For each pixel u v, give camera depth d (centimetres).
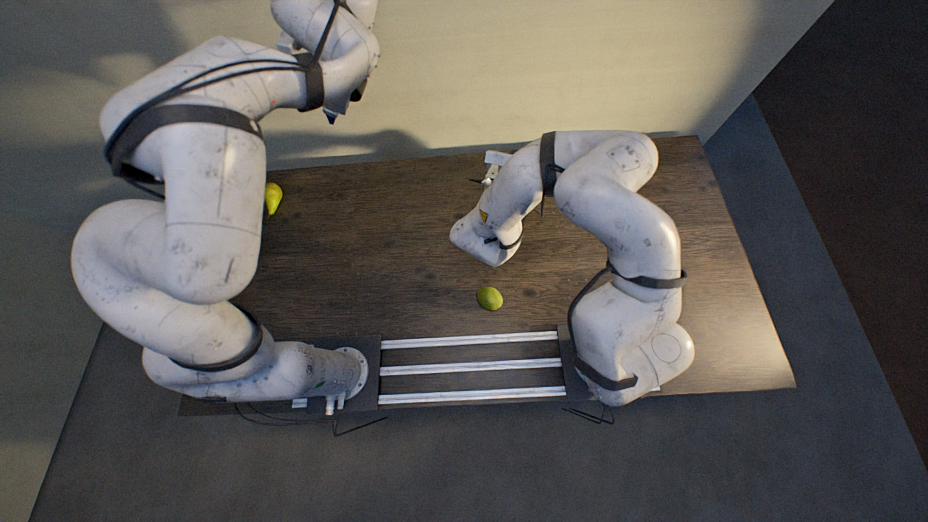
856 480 131.4
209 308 37.2
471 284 88.2
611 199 35.1
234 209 29.5
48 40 73.3
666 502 133.5
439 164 103.9
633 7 69.8
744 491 132.9
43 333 156.0
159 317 33.6
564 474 139.8
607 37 76.0
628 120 101.1
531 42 76.9
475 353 81.4
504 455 144.1
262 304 90.3
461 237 69.3
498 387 78.1
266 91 35.6
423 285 89.1
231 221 29.6
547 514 135.0
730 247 86.9
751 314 80.1
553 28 73.9
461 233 68.8
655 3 69.1
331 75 39.3
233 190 29.0
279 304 90.0
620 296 42.8
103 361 173.3
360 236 96.1
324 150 111.5
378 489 142.6
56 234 162.6
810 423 140.0
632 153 39.6
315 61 37.1
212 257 28.9
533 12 70.5
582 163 38.7
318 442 151.3
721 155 193.7
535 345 81.1
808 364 148.7
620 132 43.6
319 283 91.5
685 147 99.7
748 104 206.5
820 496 130.4
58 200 137.3
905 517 125.7
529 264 89.1
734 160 191.8
